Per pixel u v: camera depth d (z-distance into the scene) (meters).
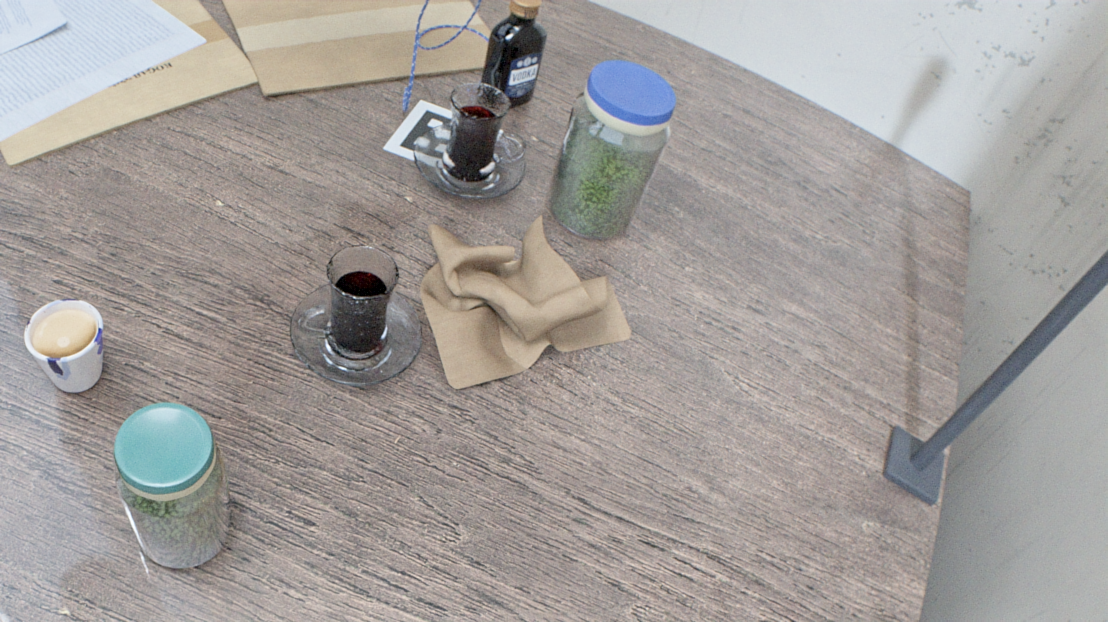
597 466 0.769
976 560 1.084
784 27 0.958
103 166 0.904
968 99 0.875
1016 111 0.845
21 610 0.716
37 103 0.942
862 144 0.962
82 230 0.868
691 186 0.908
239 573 0.729
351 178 0.897
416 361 0.808
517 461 0.770
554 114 0.946
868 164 0.946
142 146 0.915
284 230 0.867
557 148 0.923
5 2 1.032
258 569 0.730
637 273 0.855
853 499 0.762
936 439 0.722
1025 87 0.814
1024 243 0.979
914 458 0.758
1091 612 0.758
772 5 0.941
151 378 0.799
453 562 0.734
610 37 1.014
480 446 0.775
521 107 0.949
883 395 0.808
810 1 0.904
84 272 0.847
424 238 0.865
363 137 0.922
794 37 0.961
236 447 0.773
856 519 0.754
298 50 0.974
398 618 0.716
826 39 0.936
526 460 0.770
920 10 0.823
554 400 0.794
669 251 0.868
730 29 1.007
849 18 0.891
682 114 0.958
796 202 0.908
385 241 0.863
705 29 1.028
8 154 0.909
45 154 0.911
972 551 1.107
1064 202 0.892
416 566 0.732
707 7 0.998
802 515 0.754
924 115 0.935
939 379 0.820
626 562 0.735
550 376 0.804
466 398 0.794
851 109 0.998
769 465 0.773
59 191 0.890
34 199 0.886
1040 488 0.964
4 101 0.945
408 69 0.964
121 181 0.895
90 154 0.912
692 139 0.940
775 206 0.903
